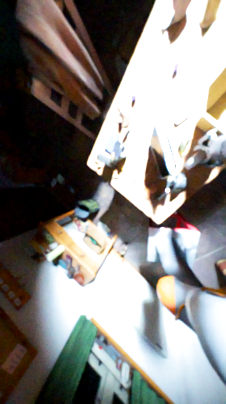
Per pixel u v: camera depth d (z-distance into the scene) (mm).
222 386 849
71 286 1046
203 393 897
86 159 1483
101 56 1053
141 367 905
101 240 1409
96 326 926
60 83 459
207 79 372
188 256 728
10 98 1531
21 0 308
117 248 1718
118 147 503
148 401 765
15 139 1949
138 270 1738
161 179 529
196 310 180
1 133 1864
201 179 465
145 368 915
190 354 1118
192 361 1072
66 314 878
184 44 368
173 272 559
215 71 359
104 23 968
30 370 616
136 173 569
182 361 1130
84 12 1000
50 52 378
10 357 604
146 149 514
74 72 444
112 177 632
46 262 1074
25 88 1384
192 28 351
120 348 895
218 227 1105
